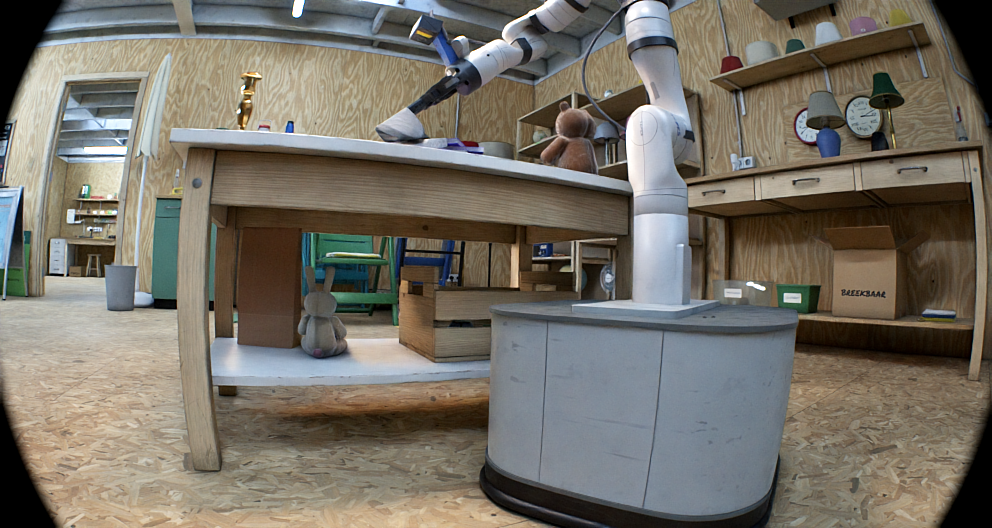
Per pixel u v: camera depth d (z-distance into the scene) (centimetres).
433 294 93.8
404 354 100.6
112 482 44.5
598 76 378.2
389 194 75.3
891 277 132.2
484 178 83.6
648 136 68.2
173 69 300.1
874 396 98.4
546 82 453.1
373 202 74.1
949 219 132.0
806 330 210.4
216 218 83.3
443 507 60.0
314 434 85.0
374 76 392.4
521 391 59.8
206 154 59.8
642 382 49.8
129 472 49.5
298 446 77.3
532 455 58.3
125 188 285.6
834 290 157.8
